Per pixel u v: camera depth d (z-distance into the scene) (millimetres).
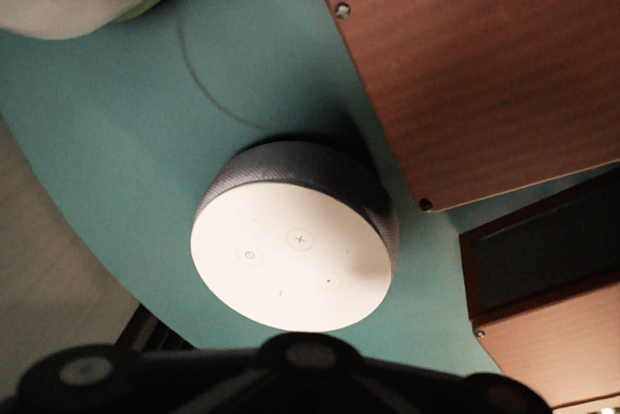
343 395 65
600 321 172
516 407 70
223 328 310
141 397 61
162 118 208
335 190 177
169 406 62
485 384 76
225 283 214
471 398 71
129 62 192
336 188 178
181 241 259
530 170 133
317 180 176
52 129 218
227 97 197
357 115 196
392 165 211
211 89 196
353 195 180
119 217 252
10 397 58
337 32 174
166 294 293
